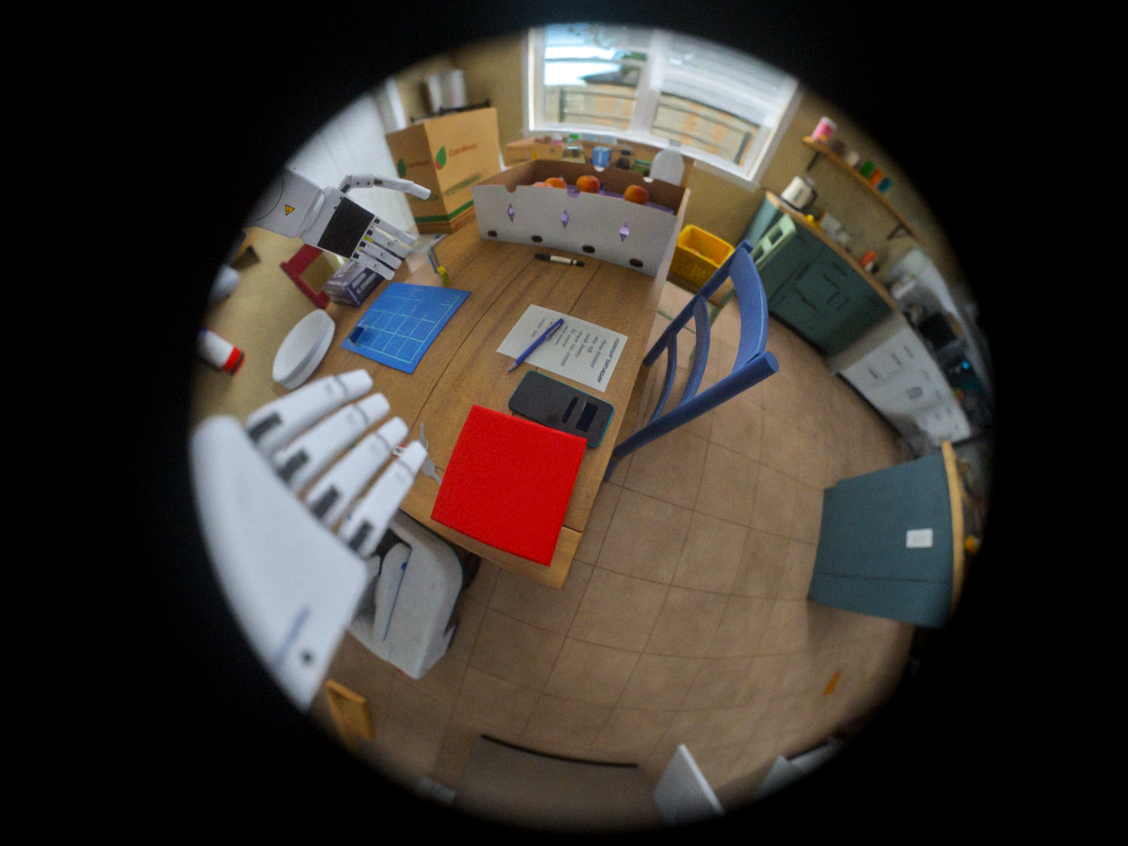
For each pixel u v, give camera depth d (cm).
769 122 53.3
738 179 100.7
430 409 35.3
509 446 30.5
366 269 37.7
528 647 80.9
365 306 41.7
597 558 98.9
